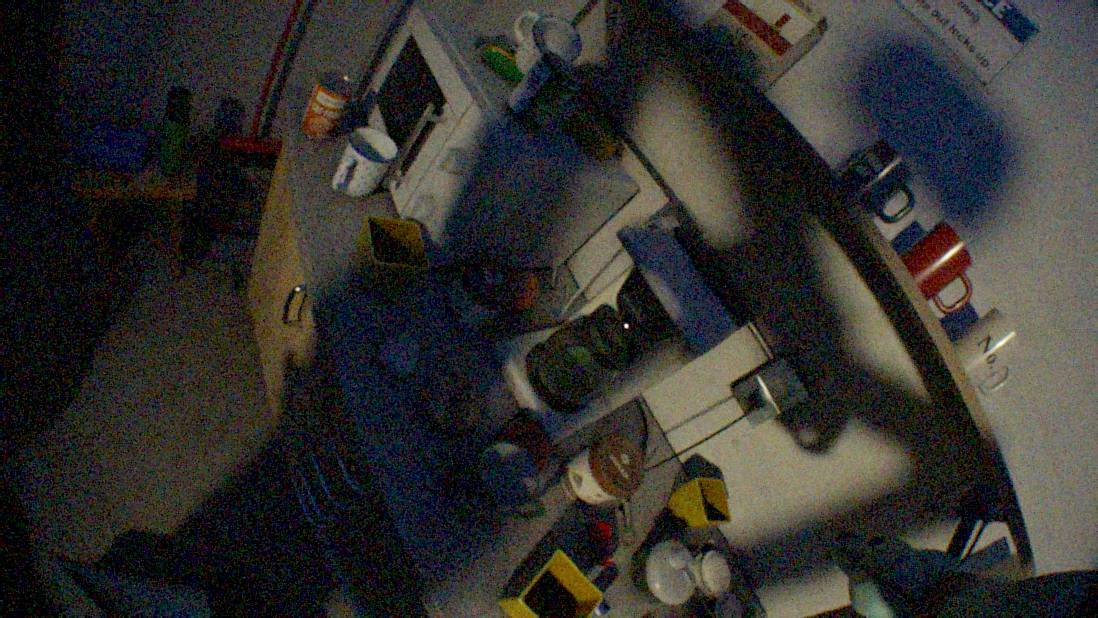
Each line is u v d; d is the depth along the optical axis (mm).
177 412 863
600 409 697
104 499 555
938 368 519
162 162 780
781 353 705
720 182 769
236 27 820
